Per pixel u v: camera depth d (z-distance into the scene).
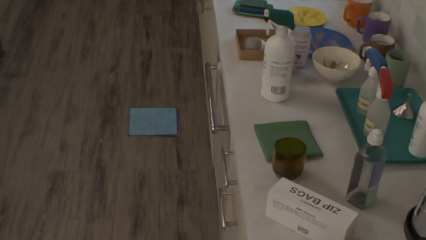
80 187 2.674
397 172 1.483
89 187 2.679
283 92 1.678
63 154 2.849
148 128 3.055
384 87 1.476
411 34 1.954
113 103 3.226
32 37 3.739
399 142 1.583
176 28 3.994
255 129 1.570
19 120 3.037
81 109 3.158
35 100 3.191
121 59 3.609
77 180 2.709
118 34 3.861
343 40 2.007
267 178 1.425
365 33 2.015
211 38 2.683
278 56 1.602
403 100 1.755
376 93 1.530
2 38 3.699
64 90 3.290
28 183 2.668
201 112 3.224
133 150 2.915
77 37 3.786
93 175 2.745
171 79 3.470
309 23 2.111
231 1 2.225
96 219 2.523
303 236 1.280
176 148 2.955
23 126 3.000
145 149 2.929
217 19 2.094
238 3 2.198
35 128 2.994
